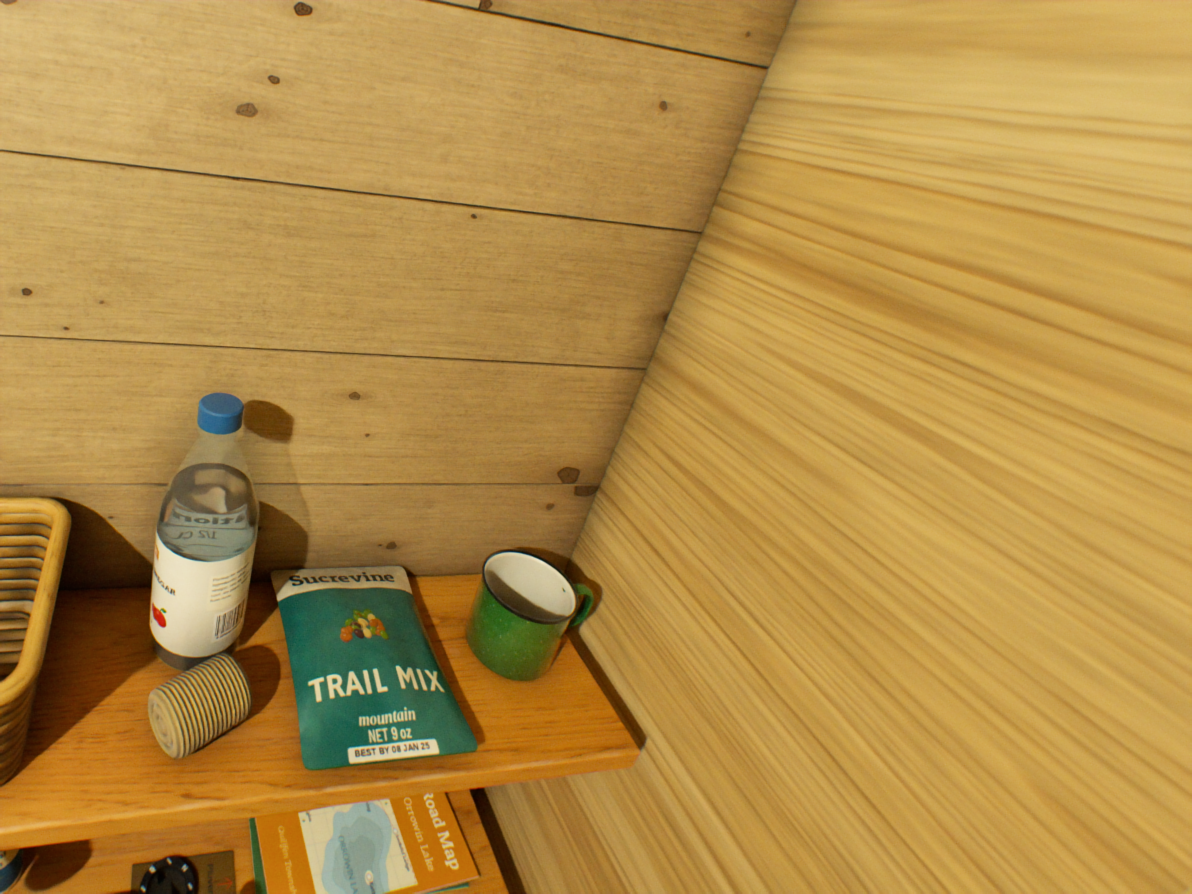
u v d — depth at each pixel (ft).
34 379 1.646
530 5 1.506
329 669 1.713
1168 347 1.003
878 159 1.427
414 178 1.626
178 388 1.741
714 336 1.817
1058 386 1.122
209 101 1.451
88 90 1.391
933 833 1.258
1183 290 0.992
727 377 1.768
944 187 1.303
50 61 1.354
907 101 1.378
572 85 1.608
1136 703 1.014
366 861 2.319
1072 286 1.113
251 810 1.508
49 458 1.751
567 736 1.767
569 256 1.817
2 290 1.535
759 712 1.620
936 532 1.282
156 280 1.602
